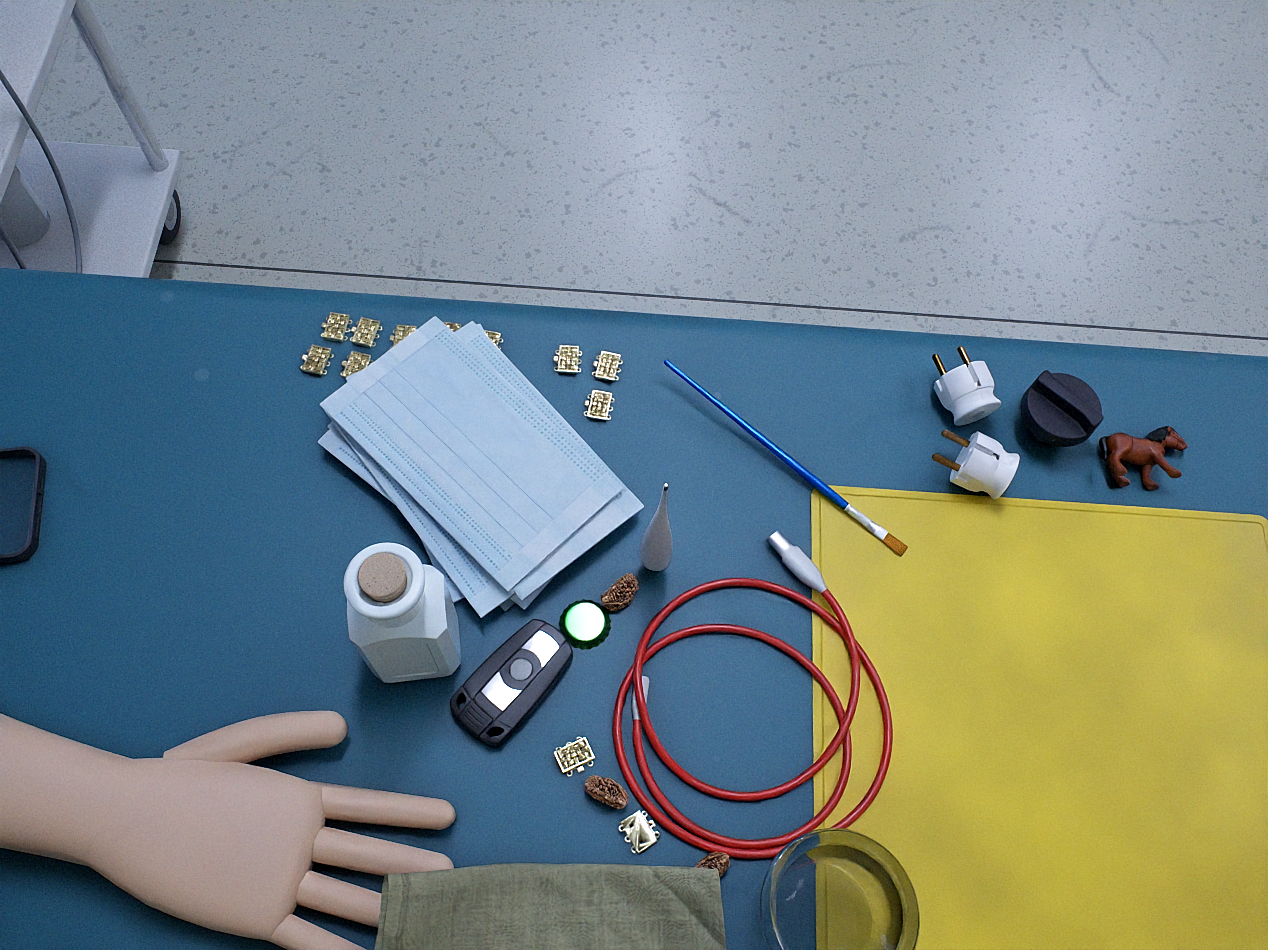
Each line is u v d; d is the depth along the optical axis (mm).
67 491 707
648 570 699
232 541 697
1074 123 1790
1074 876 630
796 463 722
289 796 610
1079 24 1883
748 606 692
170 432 727
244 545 696
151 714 651
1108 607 698
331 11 1833
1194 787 653
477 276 1625
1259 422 760
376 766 643
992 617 693
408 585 567
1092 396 728
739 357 767
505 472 694
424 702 659
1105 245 1690
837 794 639
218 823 596
